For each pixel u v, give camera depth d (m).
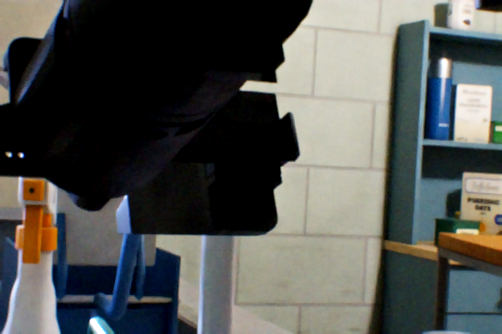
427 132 3.271
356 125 3.286
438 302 2.569
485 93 3.302
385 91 3.320
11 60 0.338
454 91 3.305
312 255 3.243
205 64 0.246
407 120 3.243
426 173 3.367
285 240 3.208
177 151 0.318
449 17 3.288
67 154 0.311
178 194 0.401
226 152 0.379
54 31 0.292
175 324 1.155
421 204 3.363
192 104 0.277
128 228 0.432
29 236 0.785
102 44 0.266
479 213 3.249
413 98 3.213
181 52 0.245
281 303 3.209
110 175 0.317
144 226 0.420
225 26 0.260
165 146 0.303
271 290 3.196
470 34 3.230
